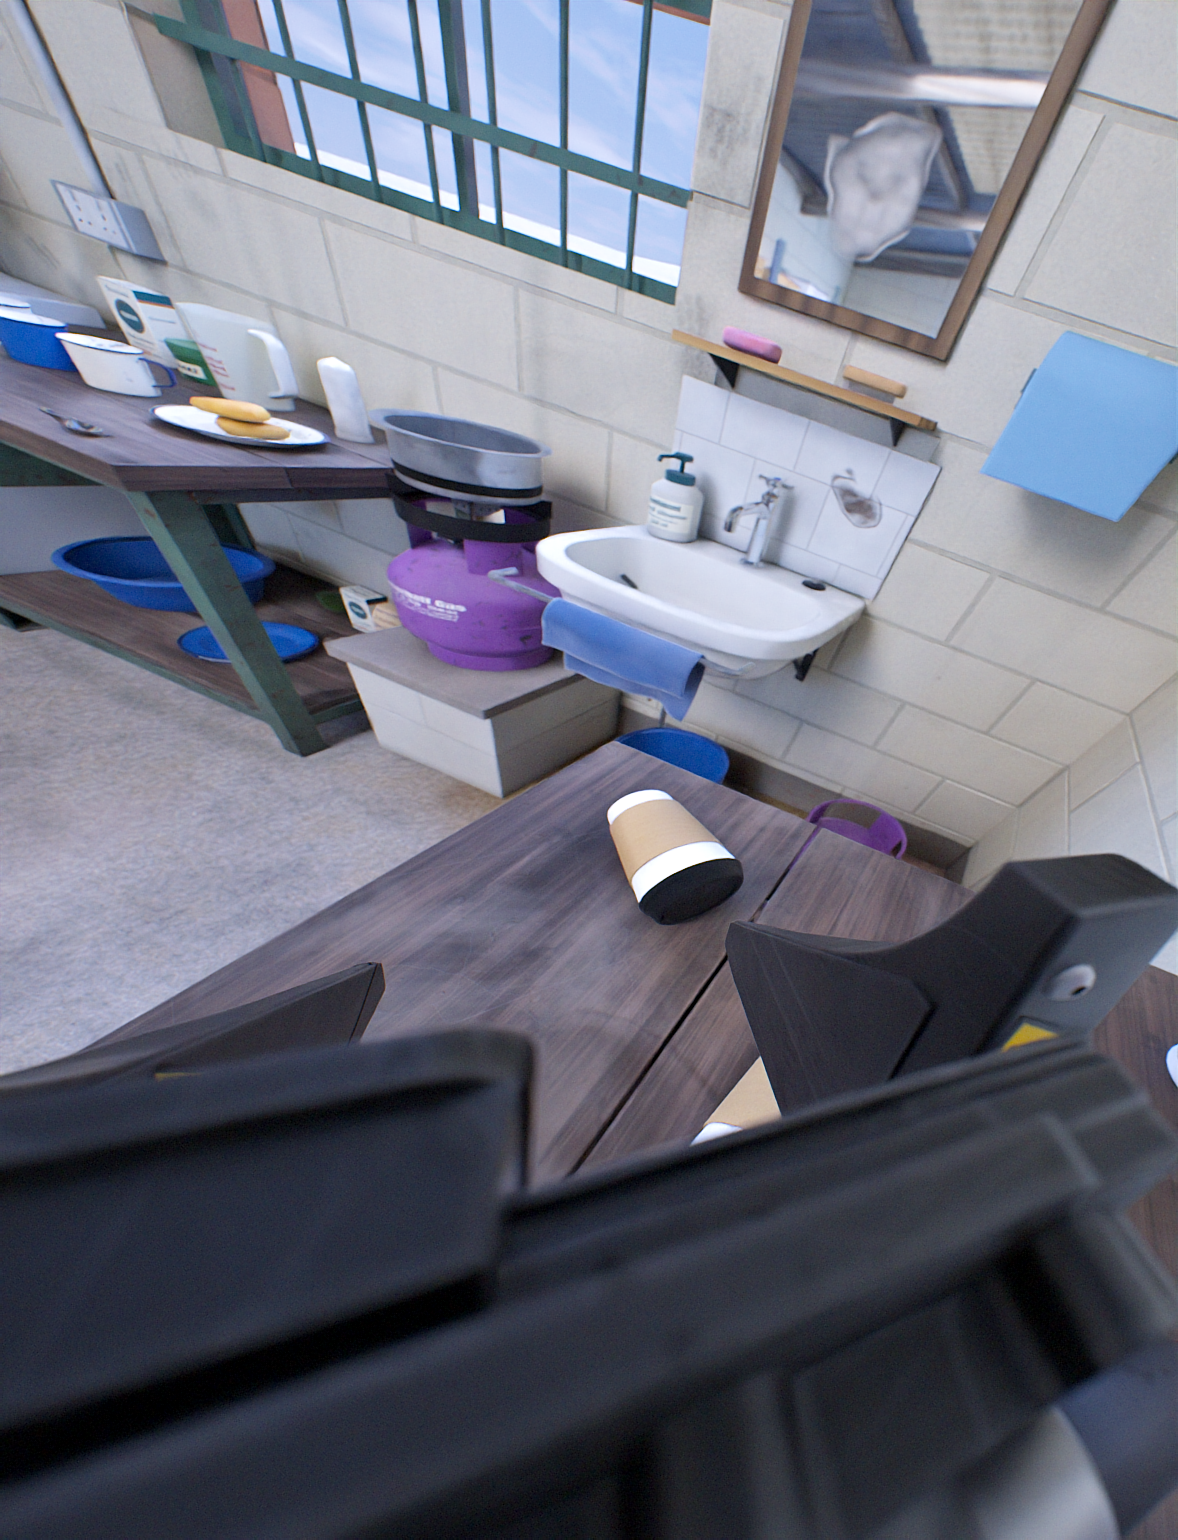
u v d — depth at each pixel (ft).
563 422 3.248
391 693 3.601
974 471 2.710
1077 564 2.841
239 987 0.789
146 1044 0.196
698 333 2.704
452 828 3.773
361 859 3.397
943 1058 0.210
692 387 2.848
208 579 2.796
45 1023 2.367
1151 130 1.856
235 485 2.593
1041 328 2.276
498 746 3.666
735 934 0.448
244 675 3.310
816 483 2.968
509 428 3.391
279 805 3.536
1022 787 3.965
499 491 2.776
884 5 1.821
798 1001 0.326
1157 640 2.961
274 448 2.856
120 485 2.289
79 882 2.846
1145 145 1.877
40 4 2.689
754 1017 0.393
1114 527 2.673
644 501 3.423
